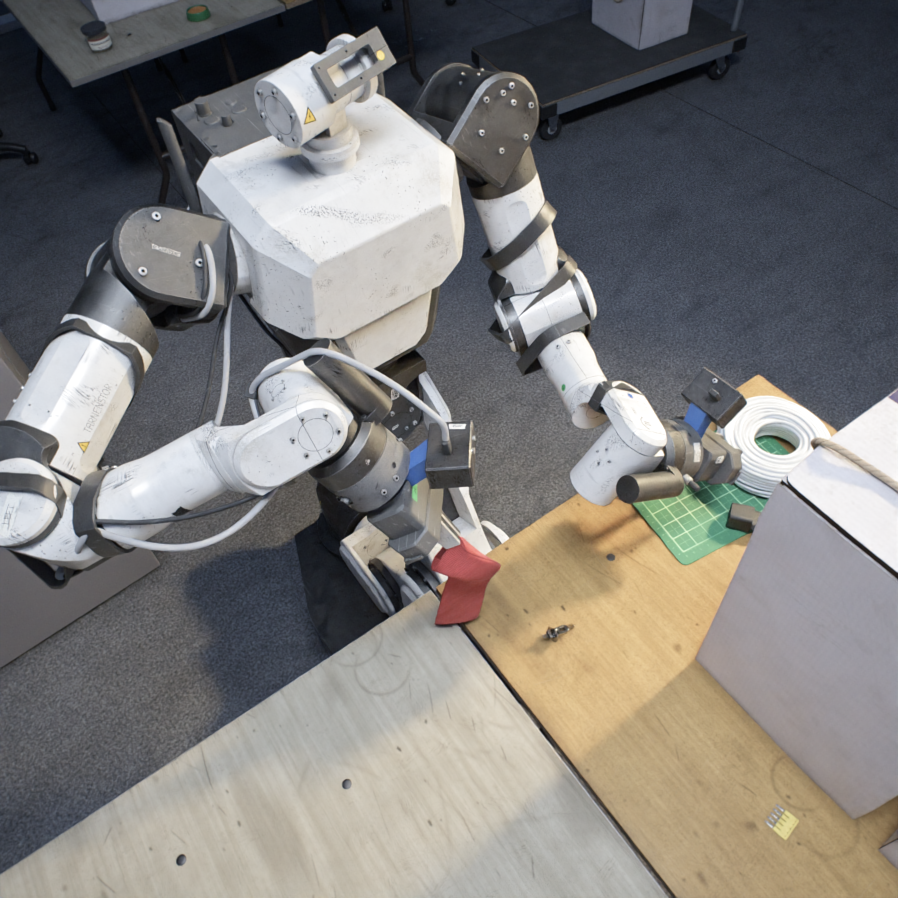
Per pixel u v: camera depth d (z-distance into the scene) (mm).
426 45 3740
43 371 708
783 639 807
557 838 897
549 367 1027
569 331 1027
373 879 886
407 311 935
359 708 1011
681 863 871
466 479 754
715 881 857
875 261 2523
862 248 2568
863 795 831
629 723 971
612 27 3199
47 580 742
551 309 1034
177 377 2456
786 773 920
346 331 877
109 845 932
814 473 682
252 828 931
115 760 1717
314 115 715
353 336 906
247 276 819
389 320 926
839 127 3017
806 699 829
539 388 2300
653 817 902
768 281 2506
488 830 908
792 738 900
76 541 672
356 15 4015
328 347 706
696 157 2971
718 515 1144
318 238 779
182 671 1835
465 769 953
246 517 718
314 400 681
